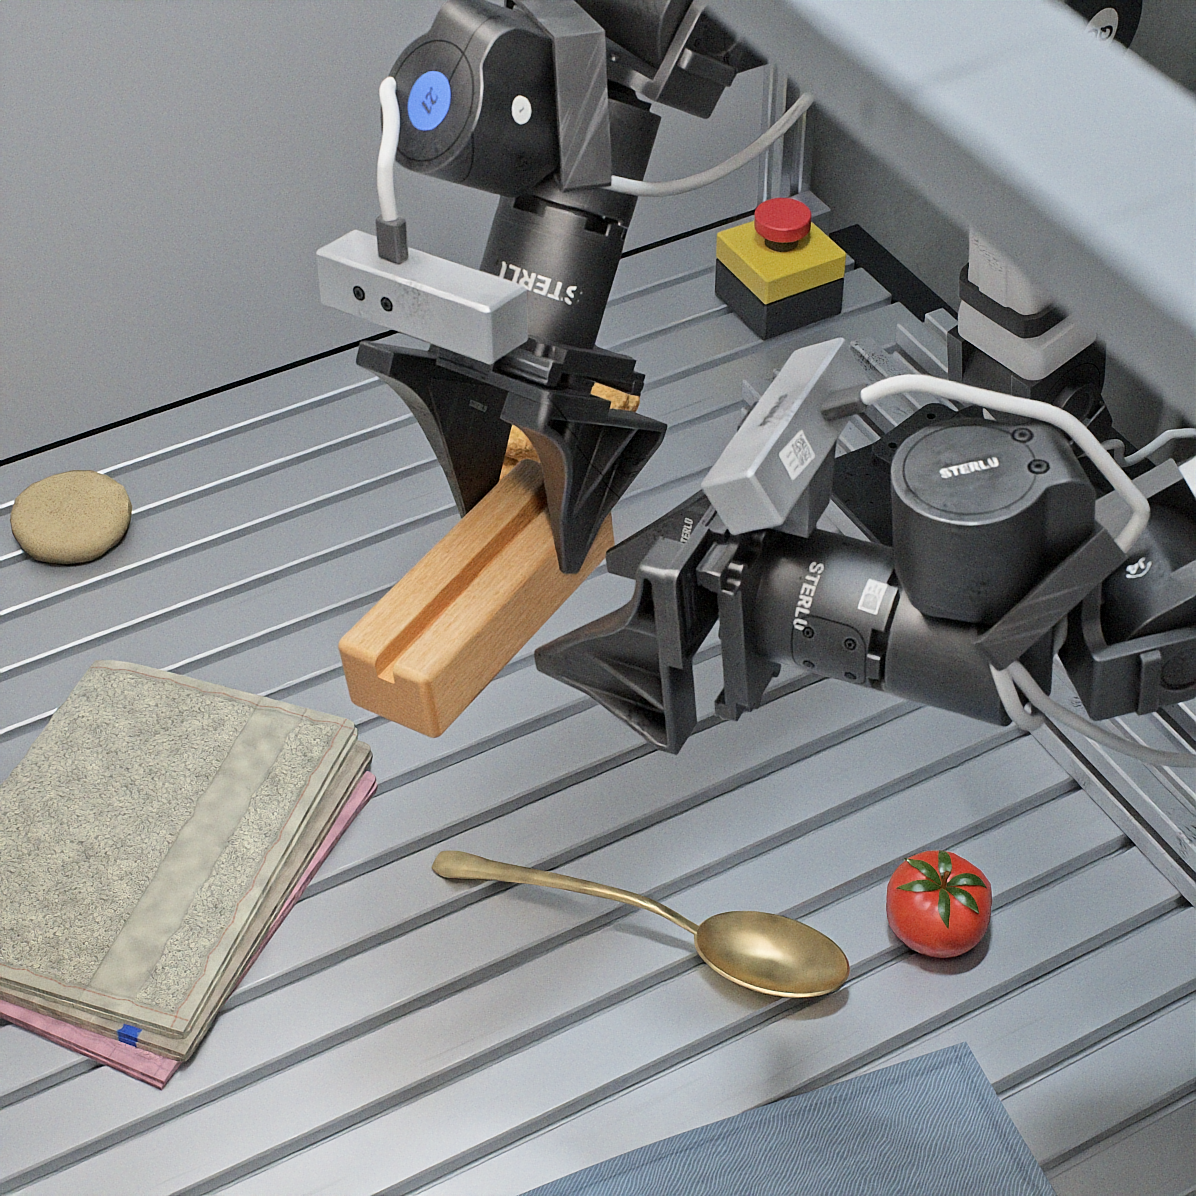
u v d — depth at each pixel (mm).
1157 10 2066
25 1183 1084
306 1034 1133
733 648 864
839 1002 1144
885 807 1240
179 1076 1115
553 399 877
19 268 1378
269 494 1438
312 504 1434
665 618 838
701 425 1485
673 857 1215
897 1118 1092
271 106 1396
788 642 859
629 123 900
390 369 918
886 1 339
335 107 1421
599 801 1245
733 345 1548
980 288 1198
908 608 835
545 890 1200
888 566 848
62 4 1280
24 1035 1133
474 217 1537
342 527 1414
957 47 329
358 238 881
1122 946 1169
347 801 1237
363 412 1498
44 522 1388
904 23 334
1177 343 285
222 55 1355
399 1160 1079
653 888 1200
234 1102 1103
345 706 1300
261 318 1499
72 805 1216
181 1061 1119
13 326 1403
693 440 1474
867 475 1376
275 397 1511
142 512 1431
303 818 1210
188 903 1166
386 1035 1132
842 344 839
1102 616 836
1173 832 1177
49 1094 1107
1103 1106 1097
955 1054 1119
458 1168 1089
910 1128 1088
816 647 854
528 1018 1139
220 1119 1096
